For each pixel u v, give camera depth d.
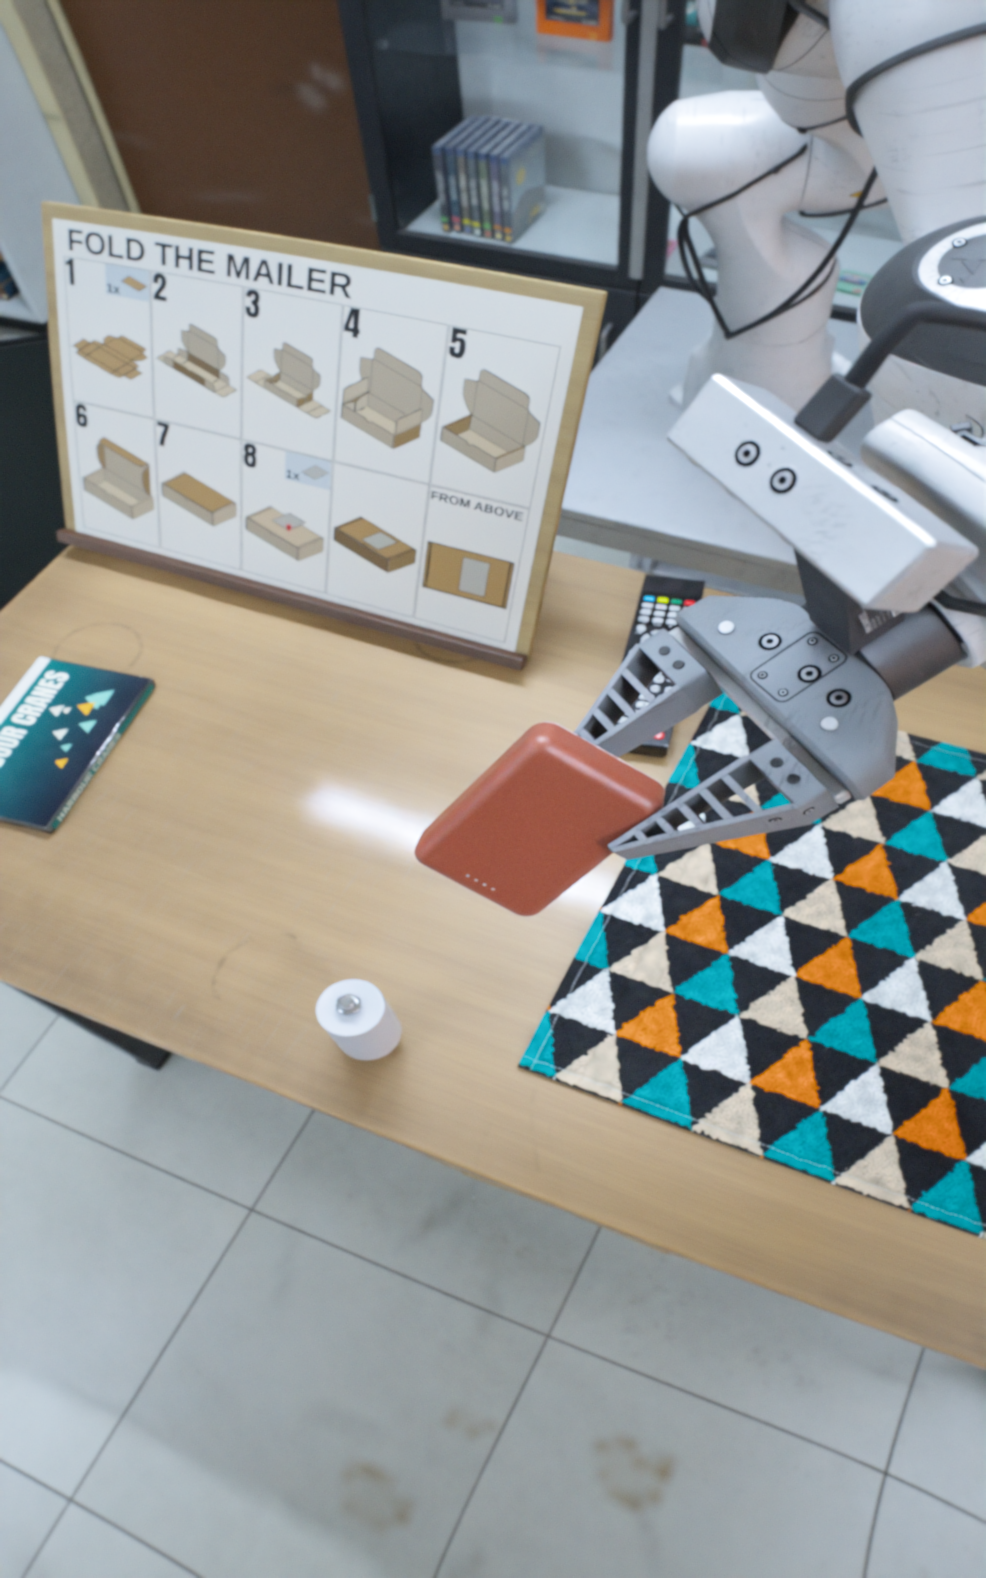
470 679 0.887
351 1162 1.412
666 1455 1.203
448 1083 0.695
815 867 0.769
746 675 0.393
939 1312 0.605
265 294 0.778
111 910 0.778
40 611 0.953
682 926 0.747
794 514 0.286
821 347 1.103
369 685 0.888
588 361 0.720
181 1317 1.310
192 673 0.904
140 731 0.871
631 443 1.193
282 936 0.760
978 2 0.450
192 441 0.874
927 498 0.327
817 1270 0.622
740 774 0.396
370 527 0.857
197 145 2.210
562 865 0.420
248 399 0.833
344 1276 1.332
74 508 0.963
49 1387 1.267
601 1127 0.675
